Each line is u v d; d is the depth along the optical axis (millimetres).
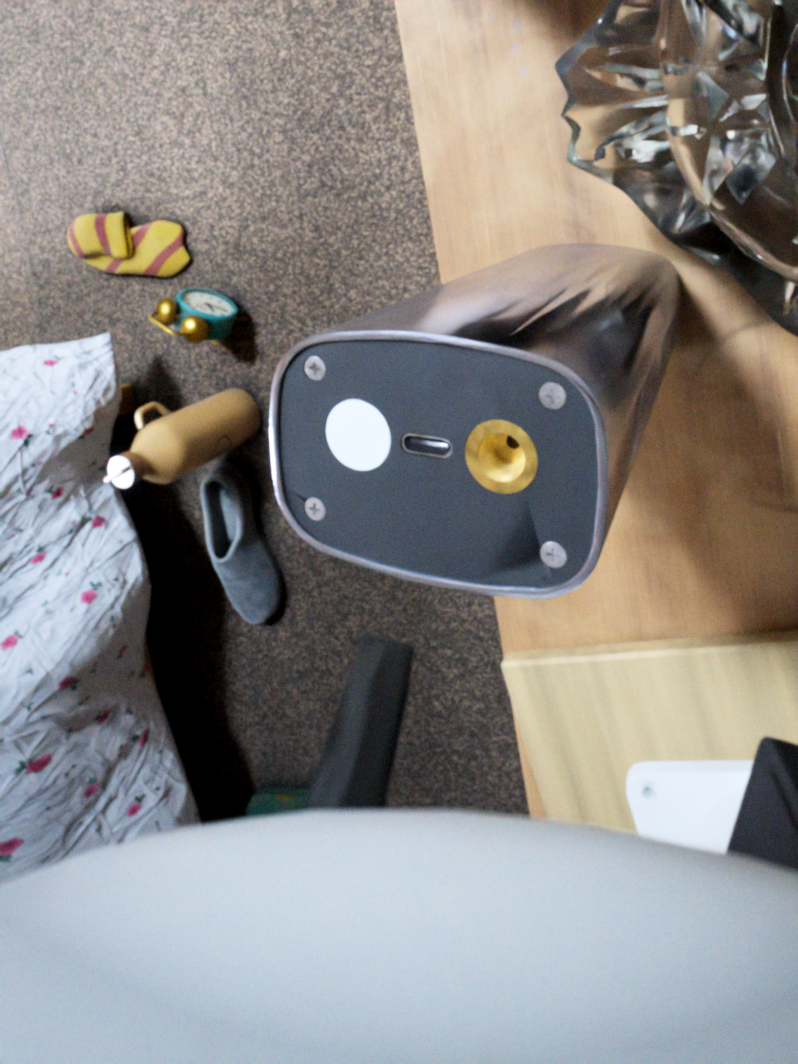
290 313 1163
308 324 1154
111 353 1138
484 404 114
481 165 266
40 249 1334
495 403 114
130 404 1287
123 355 1297
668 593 262
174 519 1304
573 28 249
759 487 246
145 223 1242
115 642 1068
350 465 125
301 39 1094
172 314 1090
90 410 1078
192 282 1223
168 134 1202
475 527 118
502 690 1115
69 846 1022
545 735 276
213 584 1291
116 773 1085
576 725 271
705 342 247
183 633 1331
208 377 1236
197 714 1344
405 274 1084
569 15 249
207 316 1102
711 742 254
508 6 256
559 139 255
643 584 265
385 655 52
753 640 248
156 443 1023
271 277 1167
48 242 1325
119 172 1248
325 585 1206
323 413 125
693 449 253
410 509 121
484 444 119
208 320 1104
